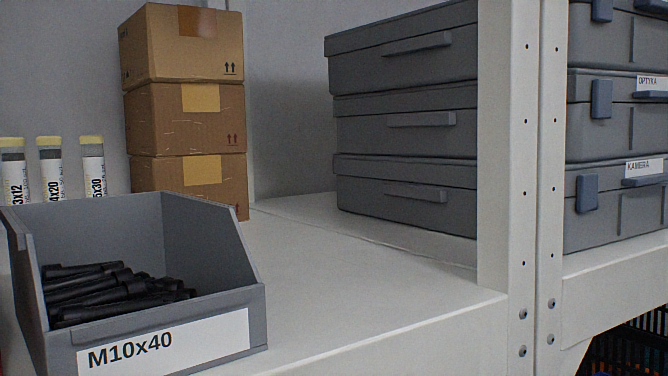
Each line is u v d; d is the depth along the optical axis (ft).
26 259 0.786
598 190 1.524
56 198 2.017
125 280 0.965
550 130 1.194
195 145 2.071
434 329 1.031
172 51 1.969
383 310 1.085
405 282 1.274
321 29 3.102
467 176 1.701
